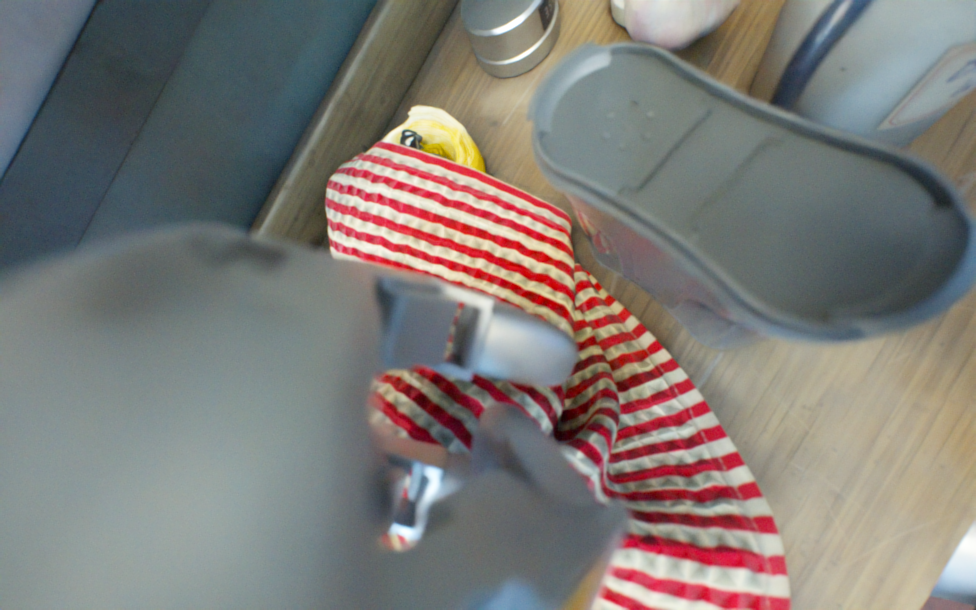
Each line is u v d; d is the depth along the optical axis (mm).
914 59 119
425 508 60
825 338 84
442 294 107
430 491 114
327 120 258
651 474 157
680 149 102
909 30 112
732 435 172
